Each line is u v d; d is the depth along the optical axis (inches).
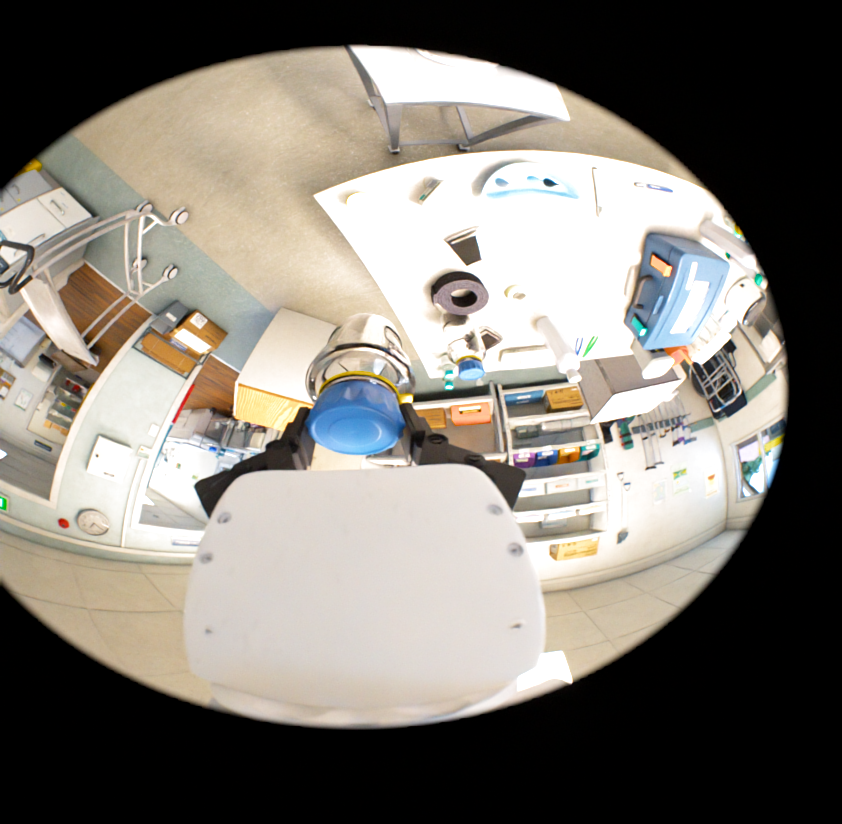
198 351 70.23
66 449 32.29
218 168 20.57
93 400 43.36
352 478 3.11
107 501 38.25
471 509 2.29
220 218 33.13
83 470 35.36
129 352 55.71
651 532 24.34
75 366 81.69
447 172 8.22
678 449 34.79
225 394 127.20
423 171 8.52
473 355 17.16
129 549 35.09
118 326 70.35
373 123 12.90
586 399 37.91
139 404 57.59
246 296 56.63
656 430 46.56
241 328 70.06
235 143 15.23
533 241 11.71
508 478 3.35
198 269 46.86
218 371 100.60
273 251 42.81
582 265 11.86
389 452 101.11
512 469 3.56
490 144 12.98
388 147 18.15
